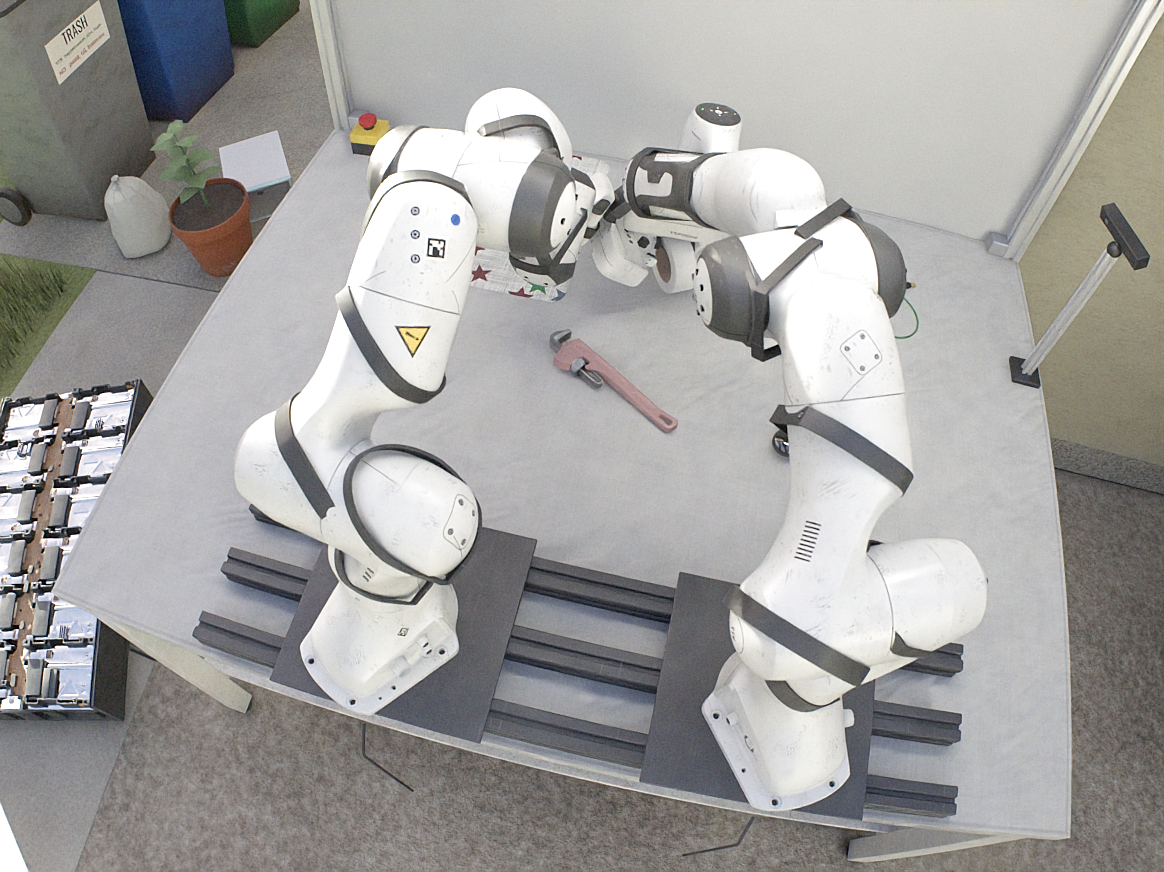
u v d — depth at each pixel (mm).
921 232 1533
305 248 1430
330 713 1707
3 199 2488
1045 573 1103
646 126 1524
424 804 1604
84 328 2326
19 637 1600
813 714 820
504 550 1052
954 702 989
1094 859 1516
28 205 2547
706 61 1367
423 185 647
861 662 630
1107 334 1686
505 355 1299
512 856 1550
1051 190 1342
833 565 616
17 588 1671
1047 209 1372
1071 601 1915
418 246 634
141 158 2742
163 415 1206
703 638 992
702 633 996
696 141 1071
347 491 650
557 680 1000
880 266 699
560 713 976
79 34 2134
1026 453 1230
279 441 671
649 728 968
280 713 1697
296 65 3235
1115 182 1348
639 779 889
